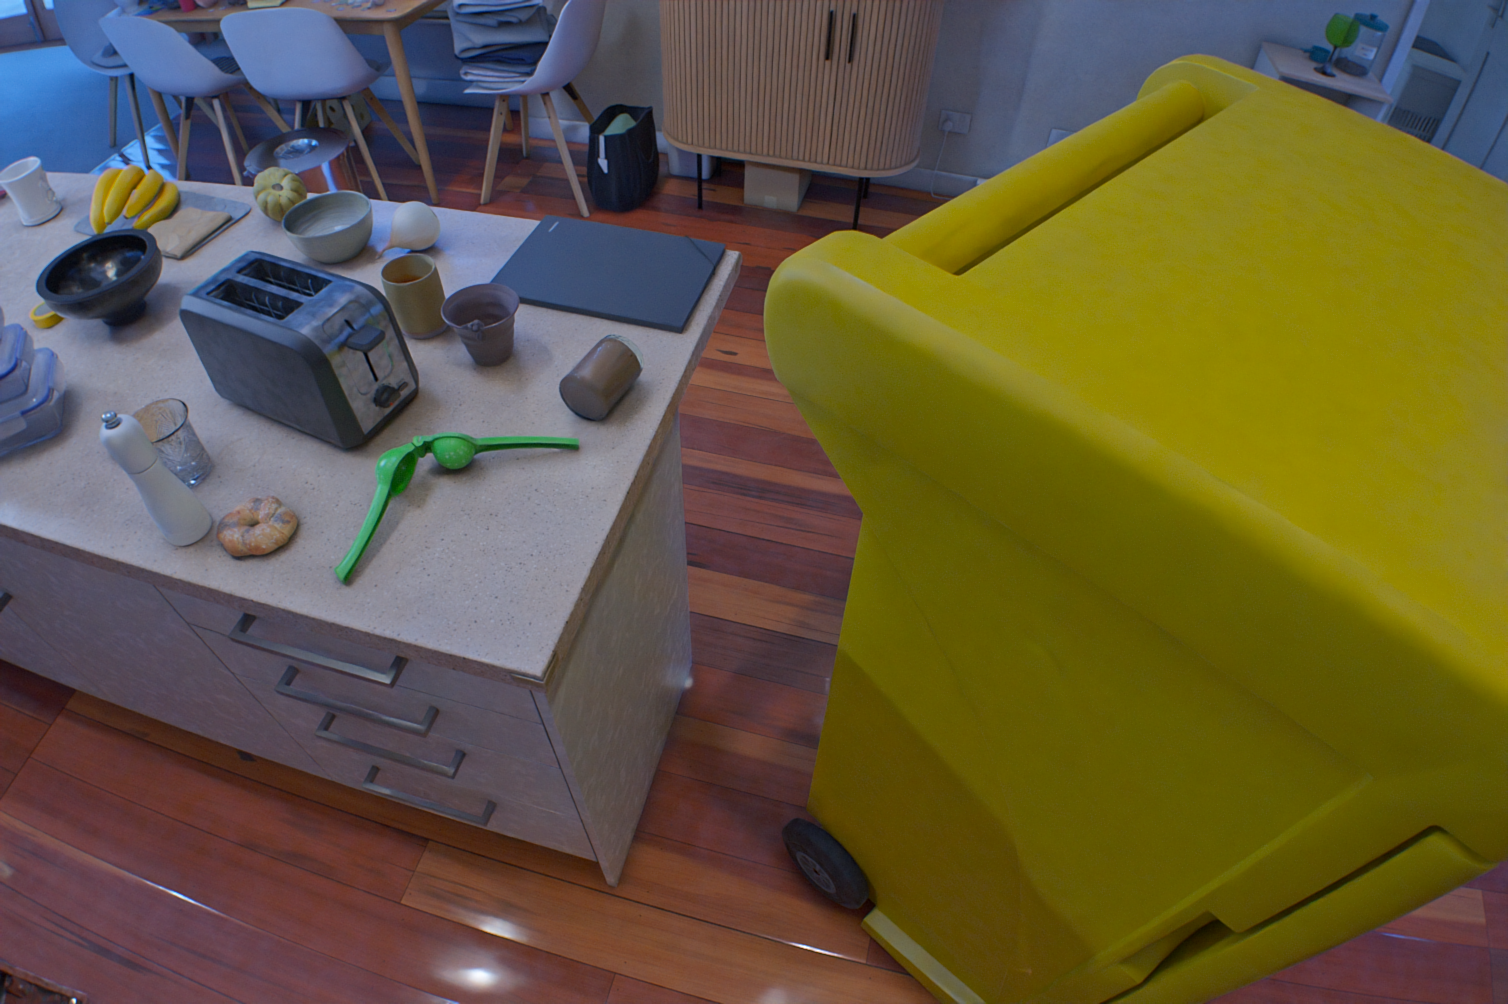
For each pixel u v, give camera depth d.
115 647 1.280
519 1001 1.430
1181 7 2.518
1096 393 0.537
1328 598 0.459
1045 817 0.853
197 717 1.465
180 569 0.920
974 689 0.819
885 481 0.738
